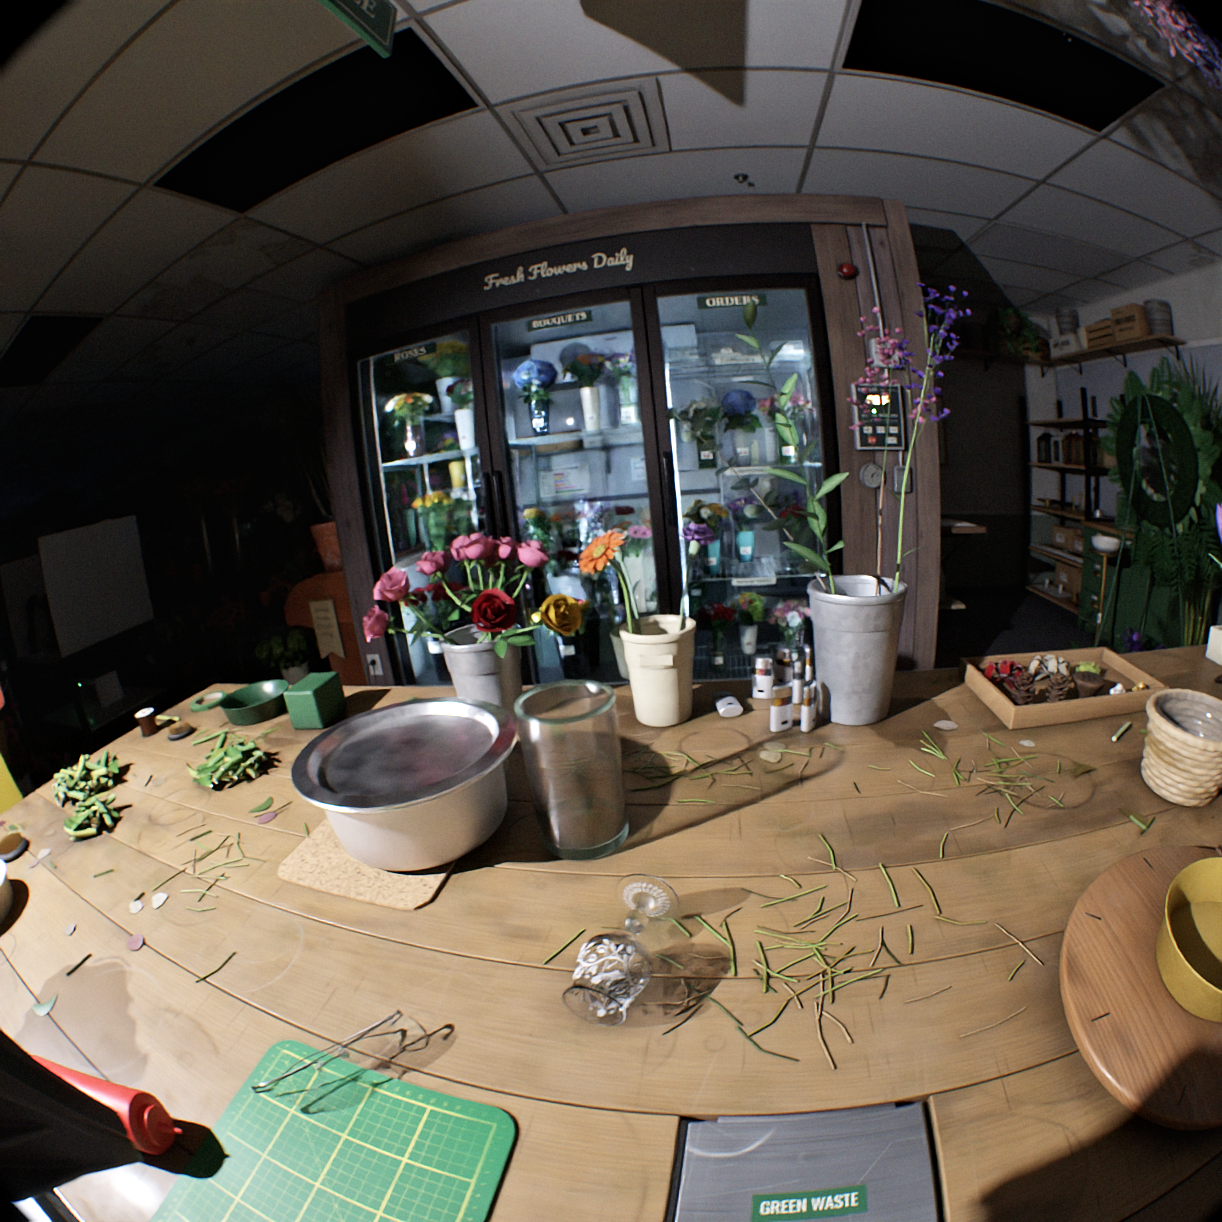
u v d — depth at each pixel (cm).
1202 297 152.4
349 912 46.9
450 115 130.8
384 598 76.3
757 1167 21.3
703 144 171.3
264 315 274.9
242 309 251.9
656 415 224.7
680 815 61.2
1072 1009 22.2
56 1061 16.7
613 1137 24.8
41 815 55.0
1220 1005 12.6
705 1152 23.0
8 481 340.2
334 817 50.9
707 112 145.7
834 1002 33.4
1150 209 118.3
